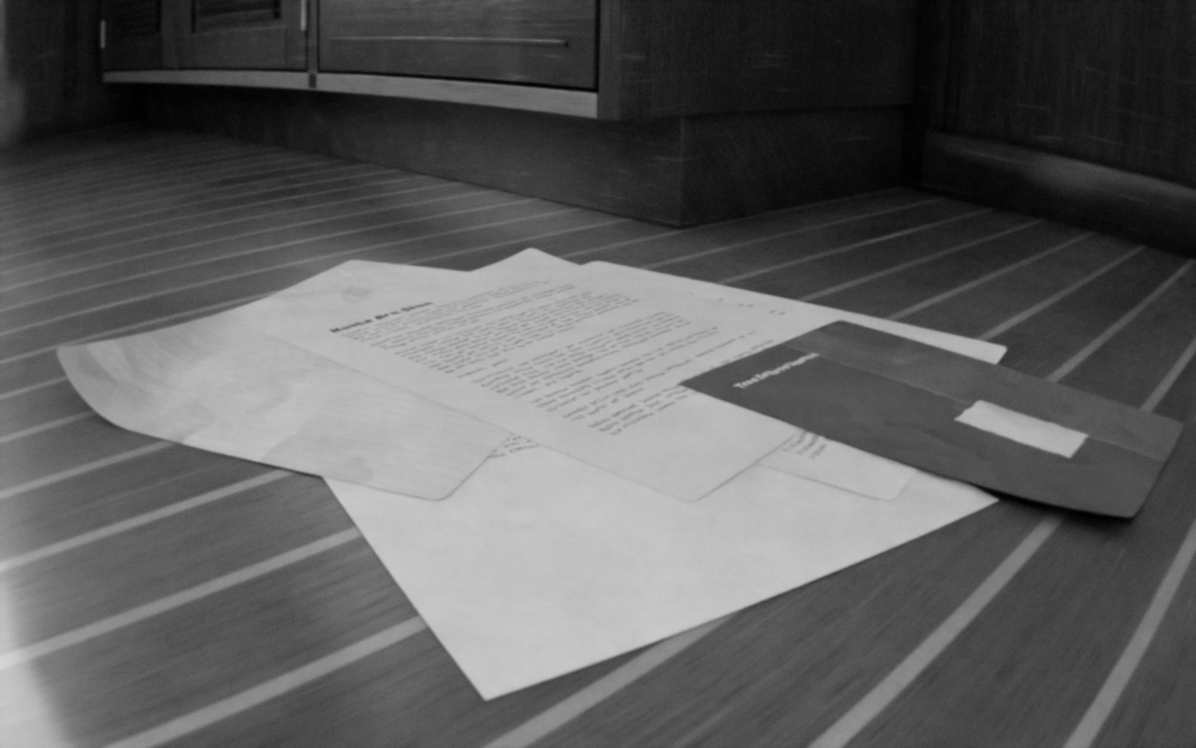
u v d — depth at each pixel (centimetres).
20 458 34.8
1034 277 66.1
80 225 77.0
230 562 29.2
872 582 29.2
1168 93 75.3
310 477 34.9
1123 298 62.1
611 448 37.8
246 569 28.9
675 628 26.9
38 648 23.6
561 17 67.5
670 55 67.9
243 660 24.5
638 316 53.4
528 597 28.2
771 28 75.4
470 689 24.2
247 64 105.1
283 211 80.2
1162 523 32.1
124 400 40.2
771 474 36.1
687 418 40.6
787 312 55.4
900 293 60.3
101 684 22.6
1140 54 76.3
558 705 23.7
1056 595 28.1
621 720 23.2
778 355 48.1
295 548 30.2
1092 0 78.3
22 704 21.0
